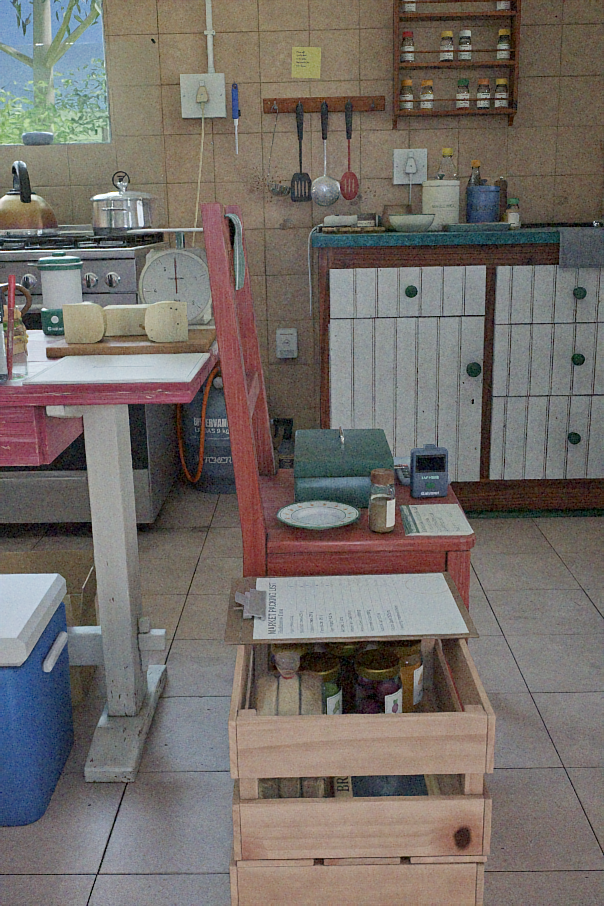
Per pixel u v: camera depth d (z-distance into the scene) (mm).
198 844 1422
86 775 1578
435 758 1048
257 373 1771
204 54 3102
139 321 1617
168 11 3068
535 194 3207
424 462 1644
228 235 1466
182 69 3116
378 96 3110
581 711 1775
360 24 3071
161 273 1702
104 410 1545
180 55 3104
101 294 2588
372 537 1469
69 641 1701
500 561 2543
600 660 1974
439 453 1642
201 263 1690
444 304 2724
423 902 1096
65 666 1632
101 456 1566
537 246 2697
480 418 2814
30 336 1790
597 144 3160
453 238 2667
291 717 1040
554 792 1530
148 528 2849
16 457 1332
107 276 2559
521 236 2663
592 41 3074
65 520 2771
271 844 1078
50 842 1432
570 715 1762
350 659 1391
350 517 1515
